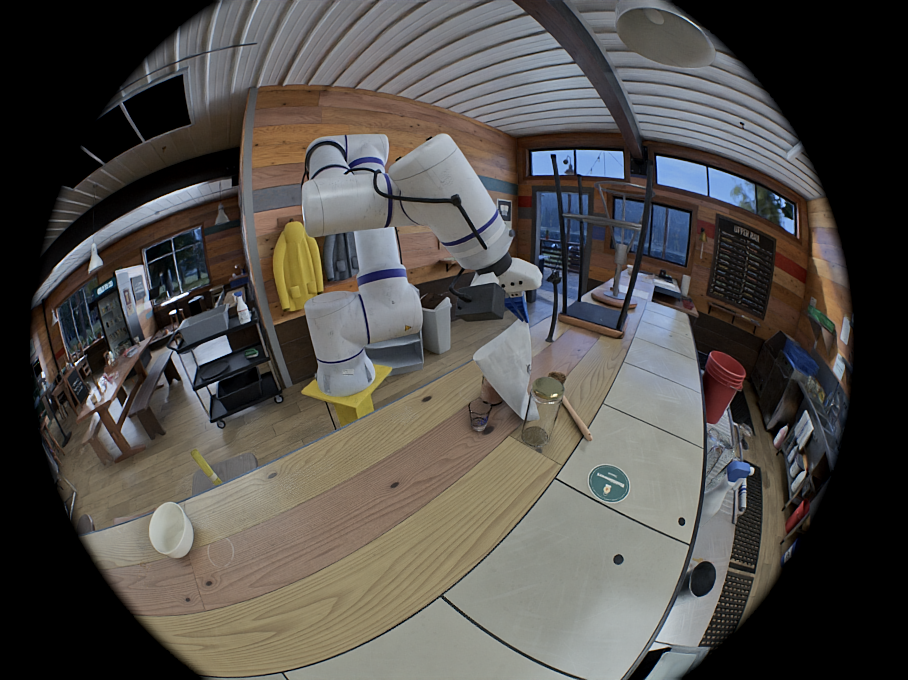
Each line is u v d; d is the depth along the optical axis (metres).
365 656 0.139
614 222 0.779
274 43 0.561
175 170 1.564
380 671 0.118
